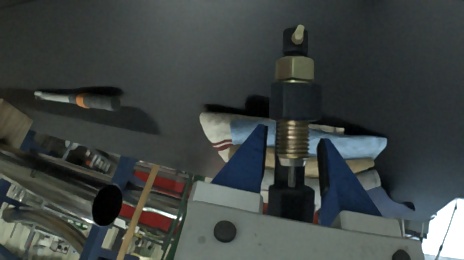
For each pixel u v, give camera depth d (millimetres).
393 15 209
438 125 306
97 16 326
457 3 175
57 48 427
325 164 138
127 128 674
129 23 322
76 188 625
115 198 695
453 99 261
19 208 1629
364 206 115
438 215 2894
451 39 204
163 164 875
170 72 393
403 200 544
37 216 1554
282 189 138
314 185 431
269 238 81
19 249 4134
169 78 408
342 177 128
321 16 236
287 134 141
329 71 294
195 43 321
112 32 348
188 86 412
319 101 137
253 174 120
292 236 83
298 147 140
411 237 2852
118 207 688
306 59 139
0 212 3802
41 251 4374
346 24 234
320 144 150
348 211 107
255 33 280
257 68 328
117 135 756
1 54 519
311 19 242
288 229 84
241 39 293
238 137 394
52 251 4824
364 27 230
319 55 278
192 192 104
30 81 605
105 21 331
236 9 259
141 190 1390
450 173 390
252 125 387
